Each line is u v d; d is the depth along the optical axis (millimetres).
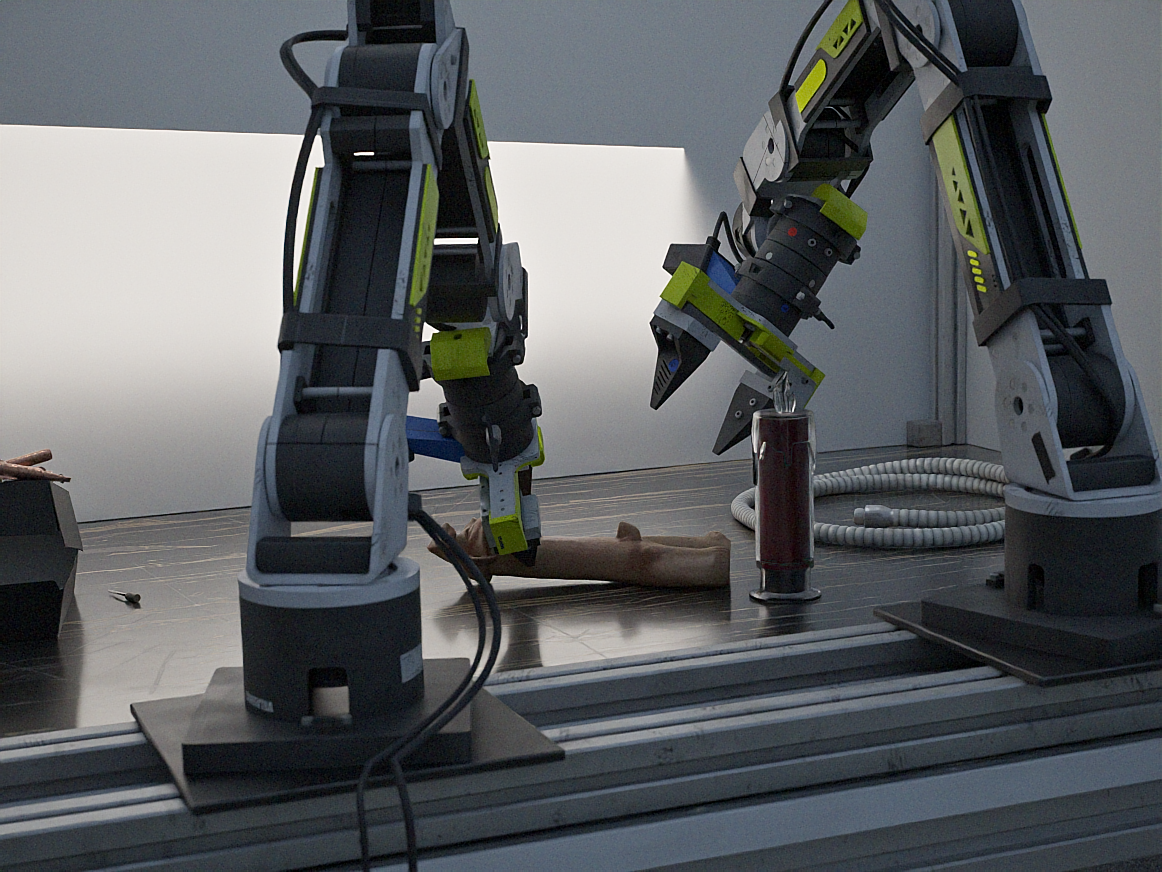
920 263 2164
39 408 1834
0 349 1814
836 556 1628
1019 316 1197
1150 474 1175
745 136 2065
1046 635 1143
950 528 1653
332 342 1055
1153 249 1854
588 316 2026
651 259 2044
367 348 1101
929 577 1544
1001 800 1094
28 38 1786
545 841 993
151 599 1541
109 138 1825
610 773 1016
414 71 1145
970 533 1652
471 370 1407
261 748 965
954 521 1712
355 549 992
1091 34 1914
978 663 1234
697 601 1486
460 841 988
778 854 1056
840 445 2158
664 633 1394
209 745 963
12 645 1410
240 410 1905
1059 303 1190
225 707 1023
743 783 1044
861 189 2124
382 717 998
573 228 2007
